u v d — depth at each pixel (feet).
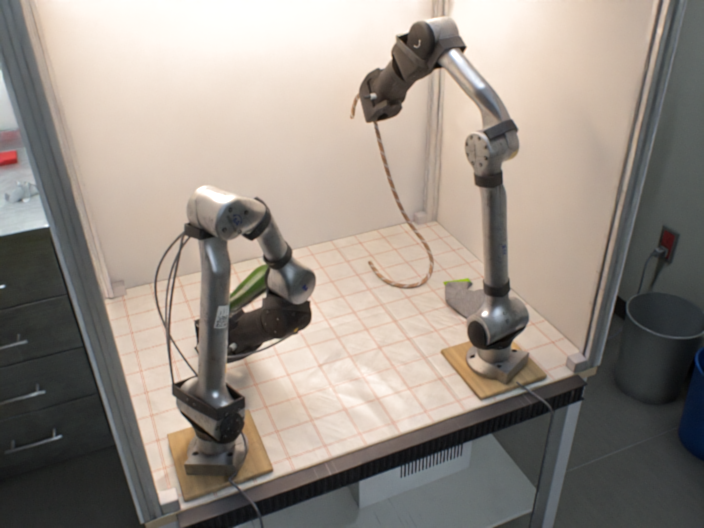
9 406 6.055
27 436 6.292
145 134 4.800
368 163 5.664
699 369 6.364
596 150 3.999
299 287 3.714
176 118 4.830
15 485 6.630
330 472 3.789
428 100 5.565
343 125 5.390
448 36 3.833
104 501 6.445
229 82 4.851
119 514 6.318
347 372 4.468
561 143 4.280
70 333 5.926
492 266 4.052
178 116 4.828
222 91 4.863
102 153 4.747
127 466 3.290
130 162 4.858
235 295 5.028
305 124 5.254
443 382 4.366
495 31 4.651
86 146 4.679
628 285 8.386
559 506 6.277
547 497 5.179
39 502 6.454
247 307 5.104
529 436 7.003
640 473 6.572
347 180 5.666
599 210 4.097
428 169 5.854
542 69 4.283
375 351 4.640
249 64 4.842
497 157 3.710
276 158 5.303
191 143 4.967
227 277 3.331
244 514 3.669
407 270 5.478
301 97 5.128
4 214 5.476
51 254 5.496
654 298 7.452
